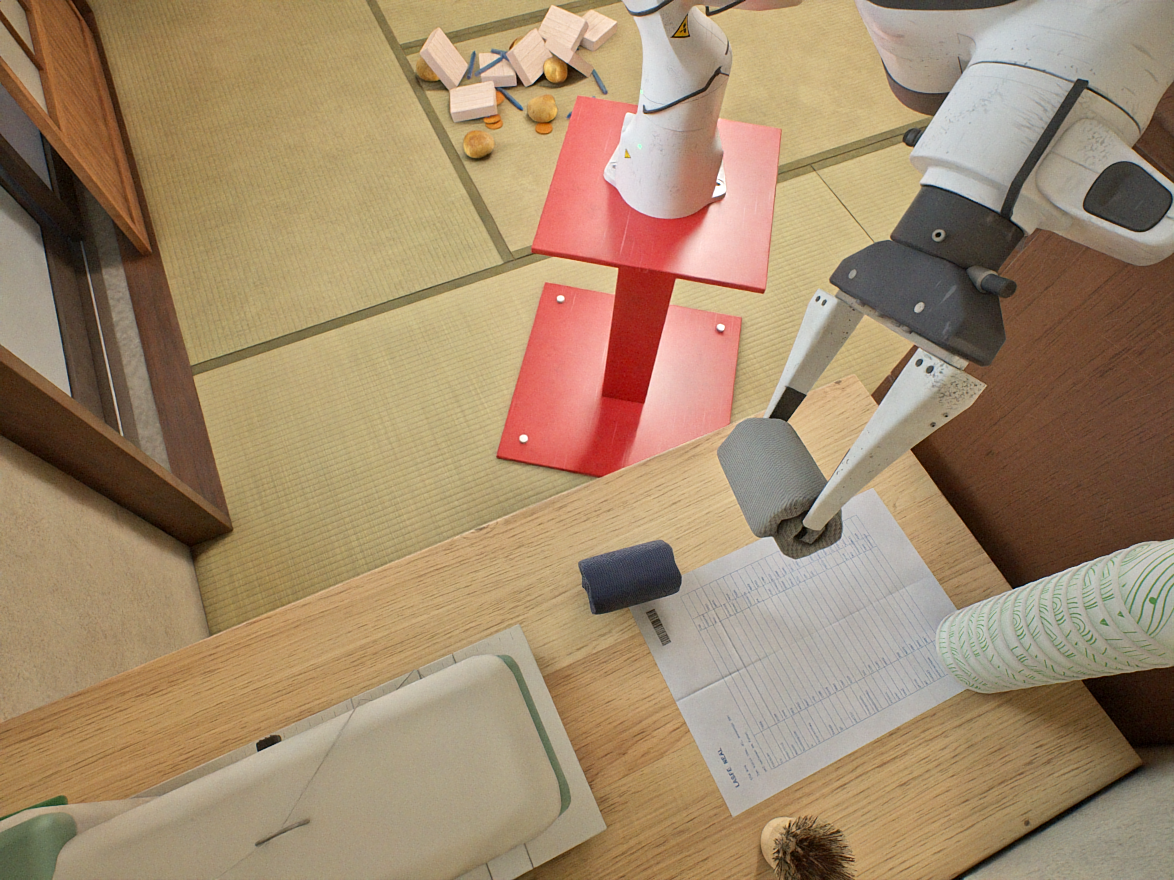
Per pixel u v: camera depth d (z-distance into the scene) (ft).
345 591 2.152
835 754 1.999
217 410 4.951
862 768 1.987
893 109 6.653
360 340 5.261
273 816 1.094
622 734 2.002
